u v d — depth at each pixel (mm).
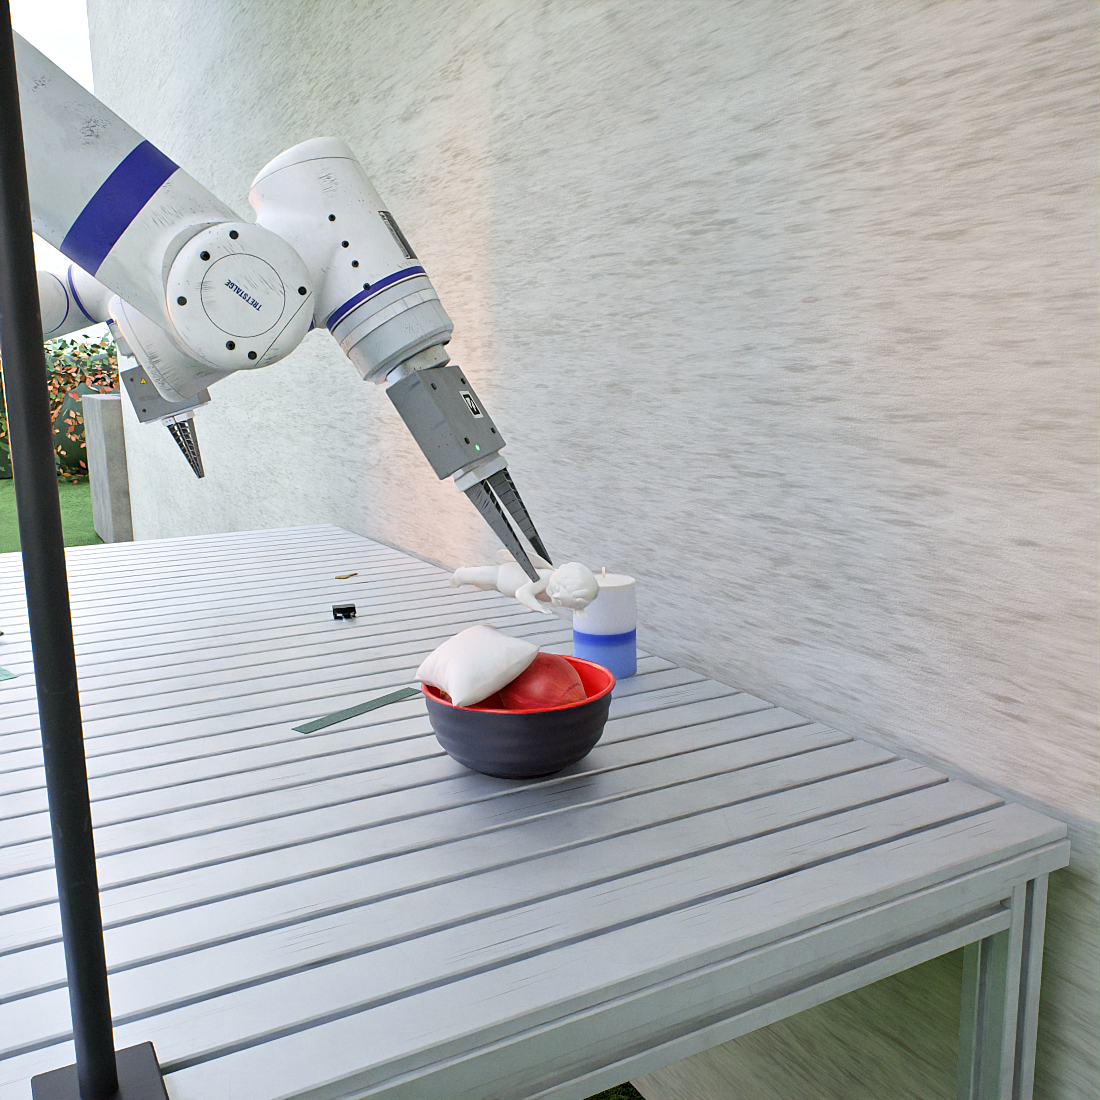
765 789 914
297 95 2552
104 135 687
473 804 895
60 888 505
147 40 4198
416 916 716
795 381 1125
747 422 1201
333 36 2286
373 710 1141
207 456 3977
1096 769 860
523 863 789
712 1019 698
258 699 1185
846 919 725
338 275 883
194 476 4253
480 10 1673
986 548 932
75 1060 574
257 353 726
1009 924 830
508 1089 631
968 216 914
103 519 6479
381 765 987
